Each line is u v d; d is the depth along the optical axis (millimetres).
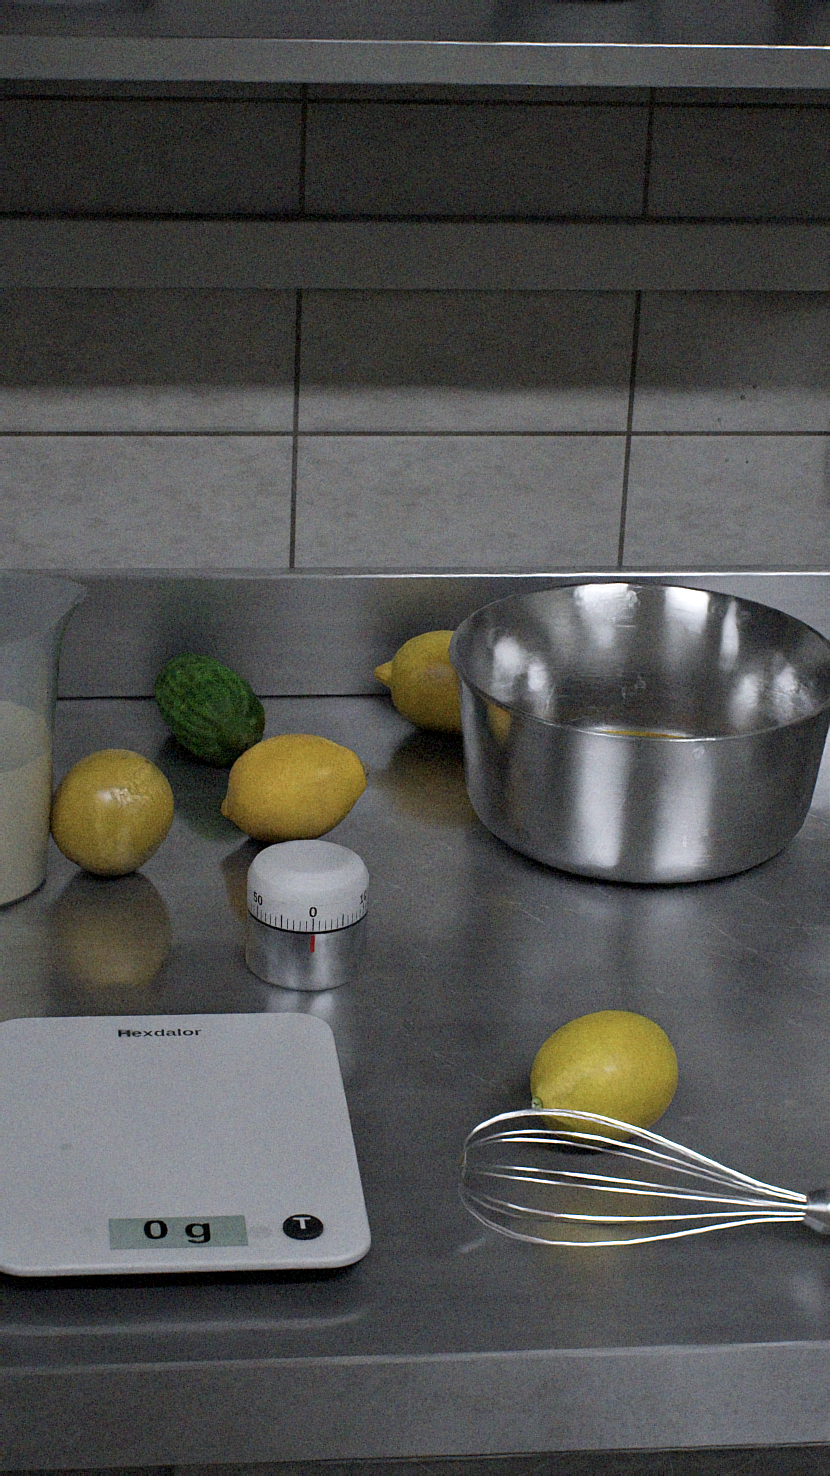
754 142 2006
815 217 2030
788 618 1975
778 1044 1734
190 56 1675
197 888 1862
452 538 2089
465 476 2073
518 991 1773
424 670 2019
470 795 1925
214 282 1984
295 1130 1606
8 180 1966
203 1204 1545
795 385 2073
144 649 2070
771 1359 1498
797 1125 1663
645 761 1826
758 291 2045
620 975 1793
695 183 2013
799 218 2026
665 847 1855
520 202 2005
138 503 2057
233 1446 1485
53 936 1806
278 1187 1561
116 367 2020
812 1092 1692
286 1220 1532
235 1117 1614
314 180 1986
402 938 1820
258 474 2057
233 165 1977
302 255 1983
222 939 1811
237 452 2050
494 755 1875
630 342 2049
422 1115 1658
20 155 1960
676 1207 1593
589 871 1872
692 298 2042
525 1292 1525
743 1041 1735
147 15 1708
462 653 1941
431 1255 1548
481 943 1818
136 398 2029
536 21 1731
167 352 2019
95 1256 1504
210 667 2005
